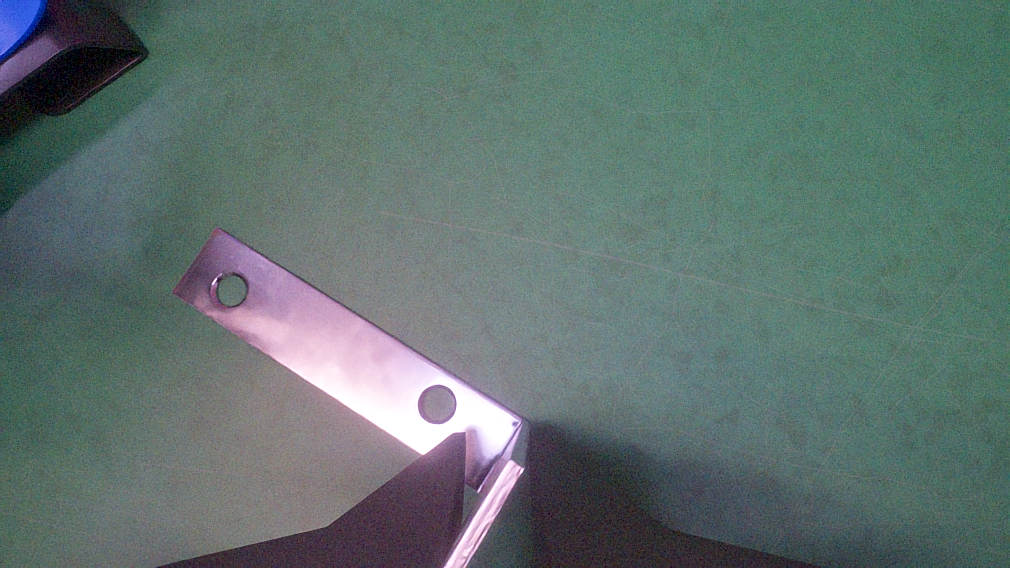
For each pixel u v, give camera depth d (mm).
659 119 153
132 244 154
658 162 151
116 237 155
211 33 163
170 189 156
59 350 151
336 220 153
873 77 151
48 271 154
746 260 146
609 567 76
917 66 151
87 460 146
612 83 155
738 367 142
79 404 149
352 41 160
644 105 153
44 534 144
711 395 141
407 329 147
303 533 84
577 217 150
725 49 155
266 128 157
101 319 152
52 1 149
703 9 157
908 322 142
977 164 147
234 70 160
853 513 136
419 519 88
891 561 134
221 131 158
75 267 154
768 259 146
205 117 159
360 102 157
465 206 152
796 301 144
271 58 160
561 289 147
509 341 146
